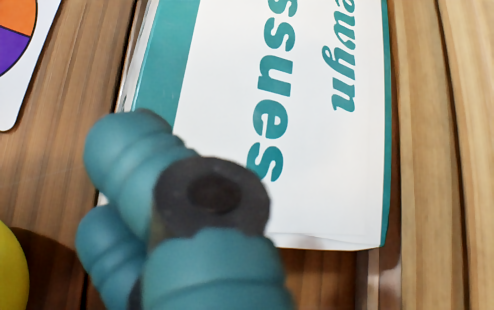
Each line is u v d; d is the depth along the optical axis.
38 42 0.187
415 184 0.187
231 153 0.131
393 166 0.224
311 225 0.128
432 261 0.158
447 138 0.178
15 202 0.151
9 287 0.101
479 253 0.113
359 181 0.144
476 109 0.137
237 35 0.153
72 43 0.197
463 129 0.141
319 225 0.129
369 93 0.166
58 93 0.183
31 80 0.180
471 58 0.147
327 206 0.134
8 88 0.171
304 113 0.149
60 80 0.186
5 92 0.170
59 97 0.182
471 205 0.124
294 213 0.128
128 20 0.216
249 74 0.148
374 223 0.137
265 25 0.160
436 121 0.189
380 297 0.192
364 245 0.132
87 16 0.207
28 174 0.160
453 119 0.178
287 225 0.125
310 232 0.127
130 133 0.051
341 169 0.143
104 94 0.192
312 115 0.149
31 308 0.132
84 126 0.180
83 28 0.203
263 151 0.135
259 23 0.160
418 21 0.224
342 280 0.188
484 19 0.150
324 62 0.163
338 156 0.145
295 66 0.157
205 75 0.141
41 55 0.188
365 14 0.186
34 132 0.169
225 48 0.149
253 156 0.133
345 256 0.196
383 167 0.151
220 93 0.140
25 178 0.158
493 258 0.107
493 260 0.107
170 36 0.143
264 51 0.155
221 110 0.137
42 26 0.192
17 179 0.156
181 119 0.130
